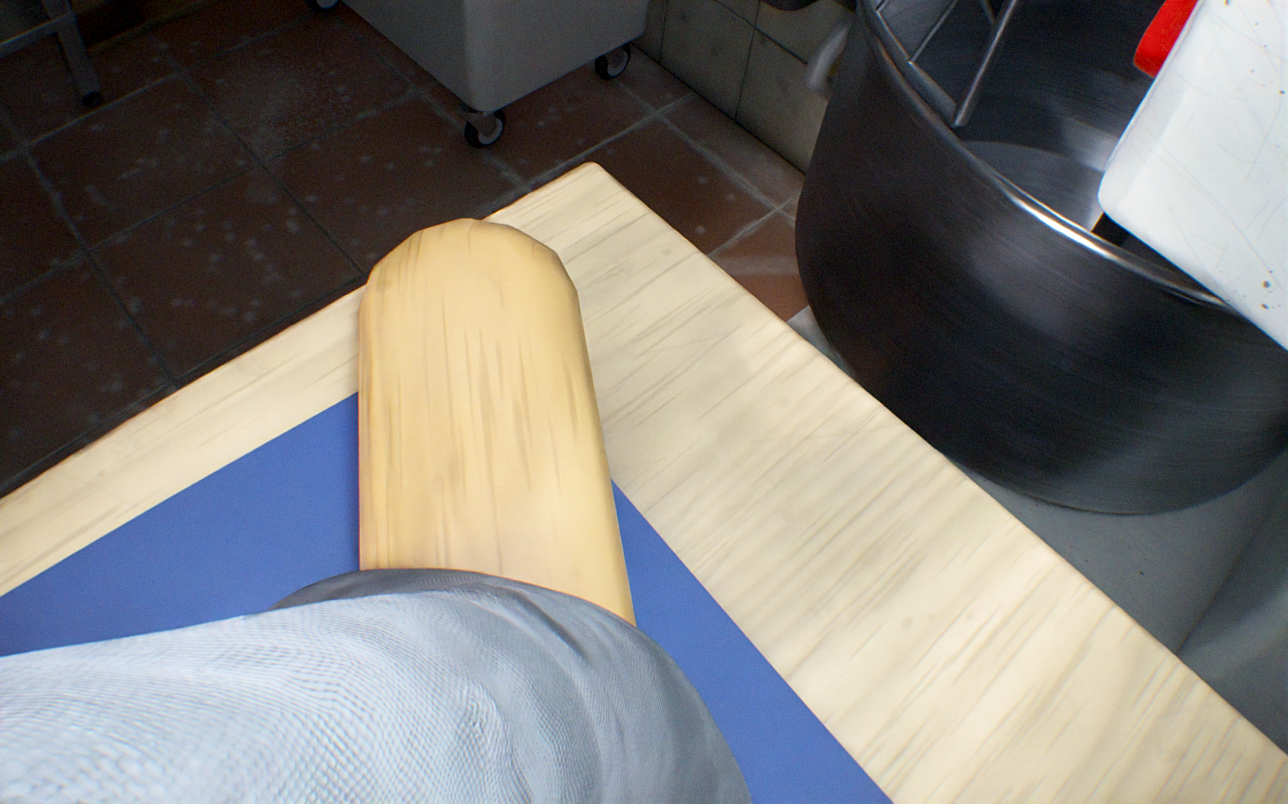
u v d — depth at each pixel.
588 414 0.220
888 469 0.282
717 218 1.556
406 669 0.066
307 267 1.410
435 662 0.072
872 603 0.256
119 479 0.255
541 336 0.228
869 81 0.638
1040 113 0.996
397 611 0.077
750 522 0.267
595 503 0.205
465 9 1.328
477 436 0.210
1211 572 0.781
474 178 1.556
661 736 0.129
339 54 1.711
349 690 0.056
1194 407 0.586
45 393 1.235
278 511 0.251
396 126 1.611
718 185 1.603
